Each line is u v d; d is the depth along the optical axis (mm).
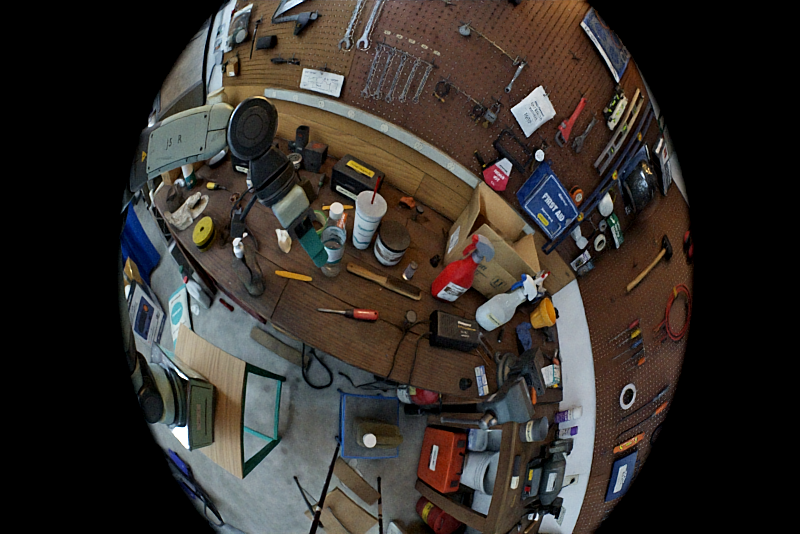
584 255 778
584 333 777
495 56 369
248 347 984
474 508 821
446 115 594
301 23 289
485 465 762
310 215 241
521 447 543
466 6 248
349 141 744
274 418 785
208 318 859
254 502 385
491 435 1176
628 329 412
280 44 351
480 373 584
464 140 649
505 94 462
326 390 1136
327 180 726
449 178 790
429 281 707
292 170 207
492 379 622
